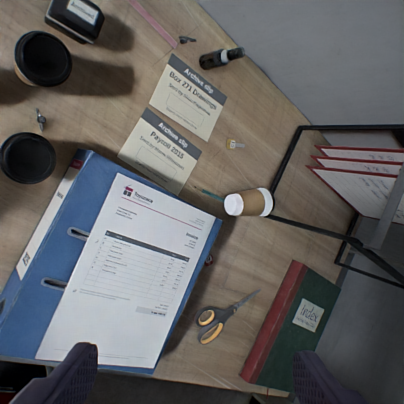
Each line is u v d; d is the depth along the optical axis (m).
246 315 0.852
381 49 0.561
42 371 0.667
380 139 0.826
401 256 1.867
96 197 0.510
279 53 0.692
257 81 0.750
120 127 0.591
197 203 0.710
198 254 0.633
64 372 0.152
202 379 0.801
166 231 0.585
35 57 0.409
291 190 0.873
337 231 1.022
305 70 0.706
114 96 0.576
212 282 0.770
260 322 0.887
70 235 0.497
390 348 2.013
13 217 0.518
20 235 0.528
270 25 0.627
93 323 0.535
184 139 0.667
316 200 0.939
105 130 0.577
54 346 0.506
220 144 0.720
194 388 1.830
